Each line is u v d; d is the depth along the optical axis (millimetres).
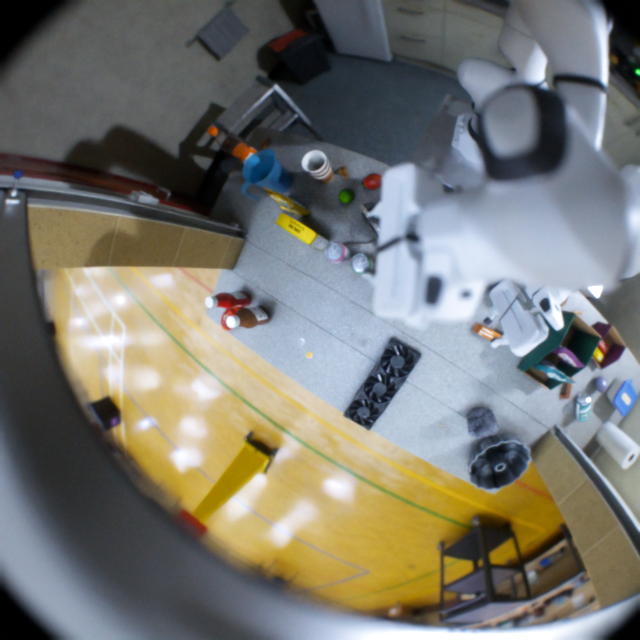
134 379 2871
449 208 167
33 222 200
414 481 1830
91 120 648
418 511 1871
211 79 1133
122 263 470
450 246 176
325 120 1544
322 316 861
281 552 2678
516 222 119
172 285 2270
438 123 626
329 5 715
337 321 848
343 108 1482
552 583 922
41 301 85
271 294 906
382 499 1958
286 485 2271
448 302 199
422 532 1902
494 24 420
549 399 652
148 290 2425
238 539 2961
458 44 745
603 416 561
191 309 2225
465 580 1135
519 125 92
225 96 1366
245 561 3183
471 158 612
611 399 514
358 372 856
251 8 727
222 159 1865
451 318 214
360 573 2317
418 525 1899
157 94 905
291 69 1278
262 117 1682
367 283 796
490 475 730
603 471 479
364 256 677
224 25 731
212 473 2657
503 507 1598
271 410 2123
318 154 647
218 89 1259
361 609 2647
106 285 2808
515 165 106
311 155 650
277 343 933
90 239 351
